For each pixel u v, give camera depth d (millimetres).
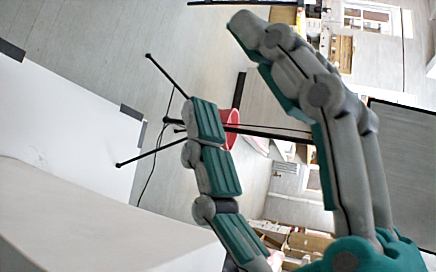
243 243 111
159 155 1818
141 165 1637
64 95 1025
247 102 2992
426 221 895
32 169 720
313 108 79
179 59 1859
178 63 1856
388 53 6448
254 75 3032
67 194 536
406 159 913
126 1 1255
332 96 75
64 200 470
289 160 4864
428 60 6029
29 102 870
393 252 65
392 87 6261
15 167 645
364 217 67
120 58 1310
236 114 2300
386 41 6522
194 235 487
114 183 1416
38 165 945
